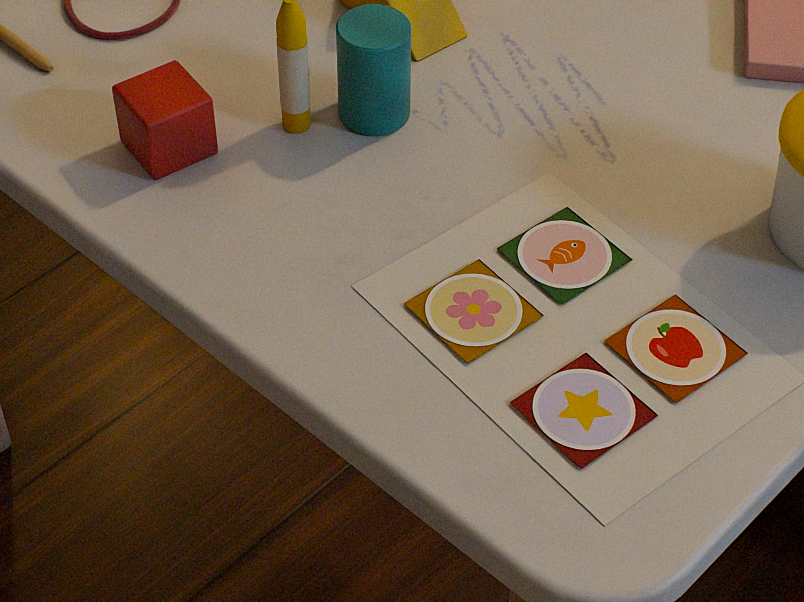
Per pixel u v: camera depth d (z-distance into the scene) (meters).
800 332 0.633
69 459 1.179
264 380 0.621
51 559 1.120
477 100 0.727
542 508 0.575
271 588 1.106
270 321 0.635
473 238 0.666
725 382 0.615
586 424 0.598
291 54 0.676
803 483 1.169
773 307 0.642
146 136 0.670
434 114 0.720
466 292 0.643
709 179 0.692
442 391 0.611
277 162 0.698
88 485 1.163
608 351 0.625
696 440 0.596
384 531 1.138
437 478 0.584
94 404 1.214
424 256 0.659
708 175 0.694
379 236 0.667
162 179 0.690
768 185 0.690
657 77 0.739
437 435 0.597
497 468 0.587
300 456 1.183
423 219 0.674
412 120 0.717
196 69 0.740
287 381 0.615
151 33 0.758
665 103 0.726
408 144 0.706
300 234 0.668
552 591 0.554
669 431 0.598
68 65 0.741
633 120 0.718
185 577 1.111
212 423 1.203
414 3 0.745
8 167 0.695
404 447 0.593
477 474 0.585
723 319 0.637
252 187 0.687
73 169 0.694
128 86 0.681
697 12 0.772
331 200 0.682
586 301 0.643
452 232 0.669
